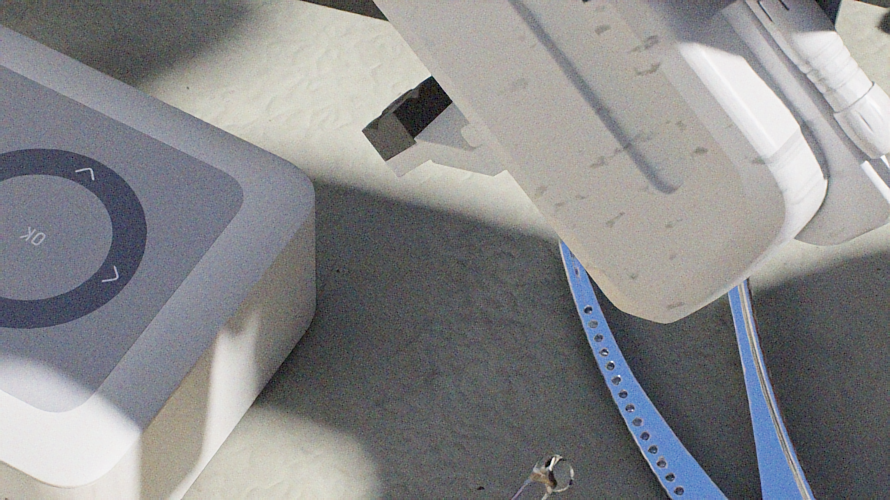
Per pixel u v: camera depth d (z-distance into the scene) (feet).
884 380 2.660
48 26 2.910
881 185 1.777
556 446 2.596
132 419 2.361
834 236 1.831
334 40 2.914
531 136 1.888
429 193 2.786
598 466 2.584
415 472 2.572
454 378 2.642
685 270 1.874
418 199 2.781
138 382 2.379
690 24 1.750
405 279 2.715
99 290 2.436
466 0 1.844
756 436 2.575
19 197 2.499
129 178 2.519
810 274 2.739
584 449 2.596
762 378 2.597
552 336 2.678
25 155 2.531
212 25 2.920
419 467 2.575
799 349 2.680
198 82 2.869
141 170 2.525
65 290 2.435
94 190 2.508
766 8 1.733
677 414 2.625
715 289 1.871
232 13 2.933
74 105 2.572
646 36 1.757
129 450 2.352
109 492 2.360
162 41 2.903
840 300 2.720
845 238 1.825
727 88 1.754
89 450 2.335
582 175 1.881
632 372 2.654
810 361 2.671
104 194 2.505
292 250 2.518
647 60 1.769
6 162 2.525
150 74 2.873
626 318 2.696
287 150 2.815
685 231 1.850
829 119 1.768
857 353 2.680
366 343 2.664
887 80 2.909
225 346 2.463
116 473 2.350
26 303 2.424
